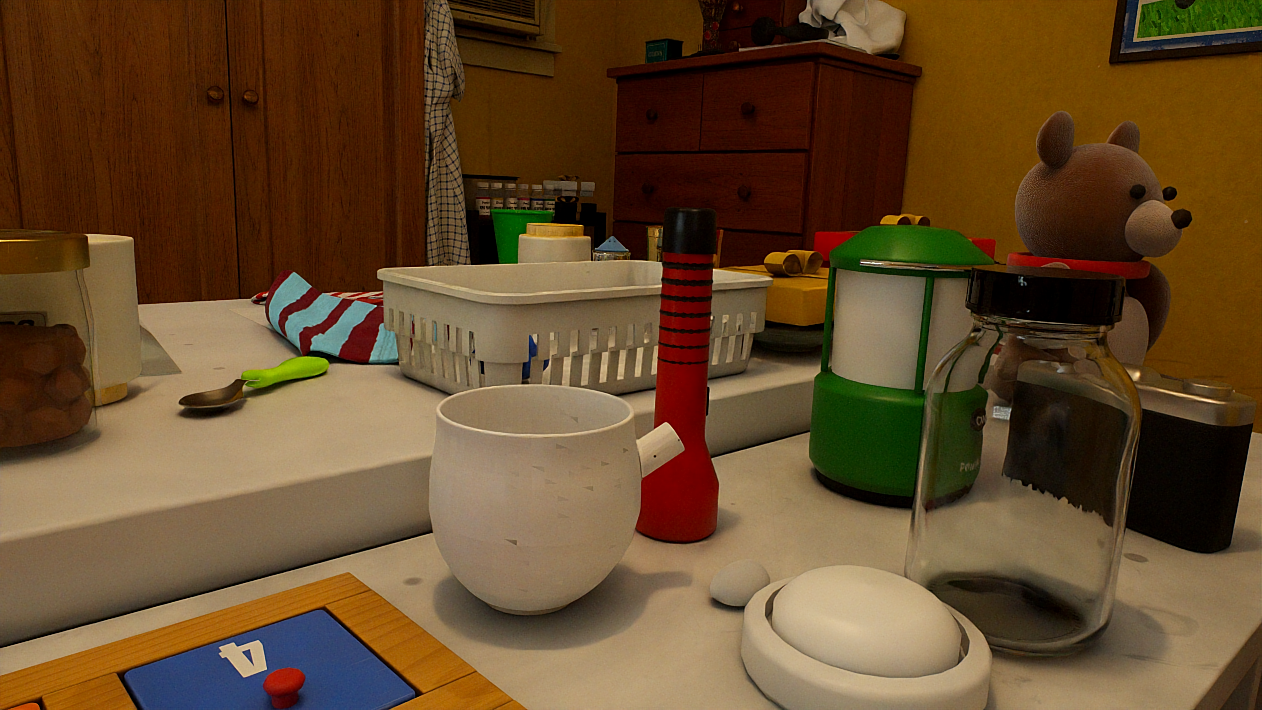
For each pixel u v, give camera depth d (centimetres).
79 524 32.5
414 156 216.8
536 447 30.9
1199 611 37.2
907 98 232.9
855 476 48.6
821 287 67.1
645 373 56.6
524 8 282.6
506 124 300.7
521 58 298.5
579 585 33.1
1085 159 61.0
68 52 164.7
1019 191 65.0
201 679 27.7
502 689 29.4
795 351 74.0
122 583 33.8
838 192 218.6
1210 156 185.1
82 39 165.8
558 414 39.0
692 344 41.2
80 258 39.8
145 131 175.7
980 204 224.8
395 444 43.5
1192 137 187.3
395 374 59.3
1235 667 34.1
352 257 210.4
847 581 31.2
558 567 31.9
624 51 323.4
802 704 28.0
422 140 217.6
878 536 44.1
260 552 37.4
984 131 222.1
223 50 182.9
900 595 30.4
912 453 47.1
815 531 44.4
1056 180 61.3
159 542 34.5
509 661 31.1
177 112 179.3
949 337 47.0
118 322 47.9
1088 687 30.9
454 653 29.9
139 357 50.3
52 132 165.1
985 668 28.6
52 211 167.3
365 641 30.5
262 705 26.5
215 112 183.9
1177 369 193.9
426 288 51.8
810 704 27.8
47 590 32.1
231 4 182.4
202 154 183.5
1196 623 36.1
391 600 35.3
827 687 27.4
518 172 307.5
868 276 47.4
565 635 33.1
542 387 38.7
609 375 54.4
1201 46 183.1
